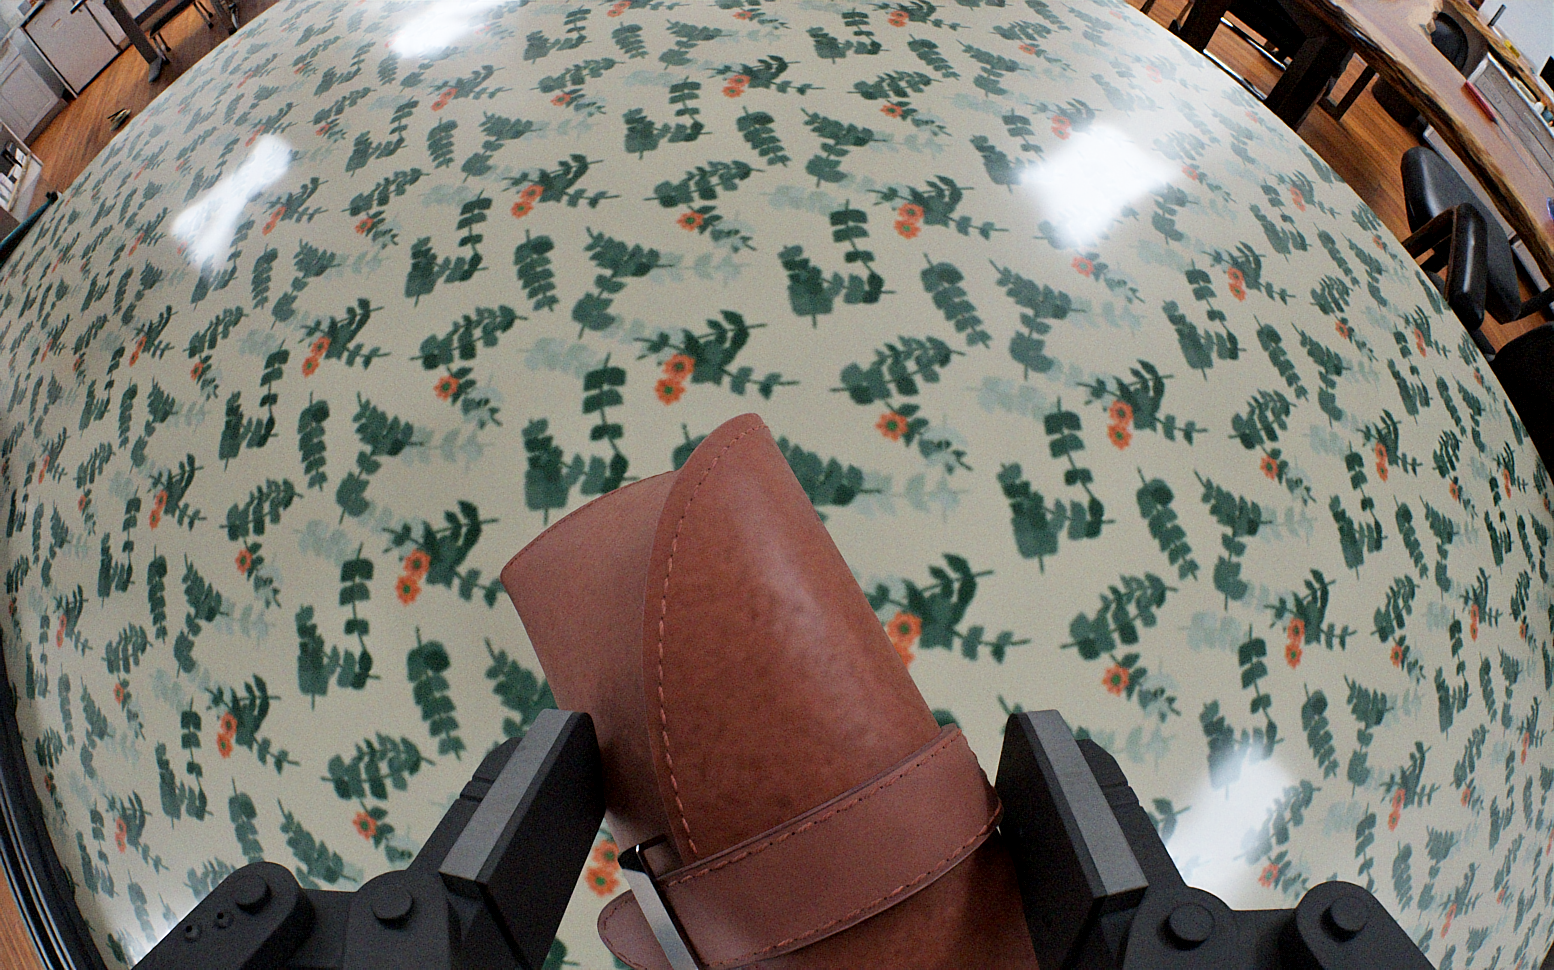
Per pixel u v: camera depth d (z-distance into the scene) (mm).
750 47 386
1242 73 1566
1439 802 189
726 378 291
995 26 404
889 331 300
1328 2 498
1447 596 238
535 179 341
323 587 255
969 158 345
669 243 320
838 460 277
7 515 262
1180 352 297
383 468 277
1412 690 220
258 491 272
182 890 185
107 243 361
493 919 53
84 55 1903
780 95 365
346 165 359
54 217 399
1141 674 239
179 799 207
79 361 312
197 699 229
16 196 1491
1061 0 429
